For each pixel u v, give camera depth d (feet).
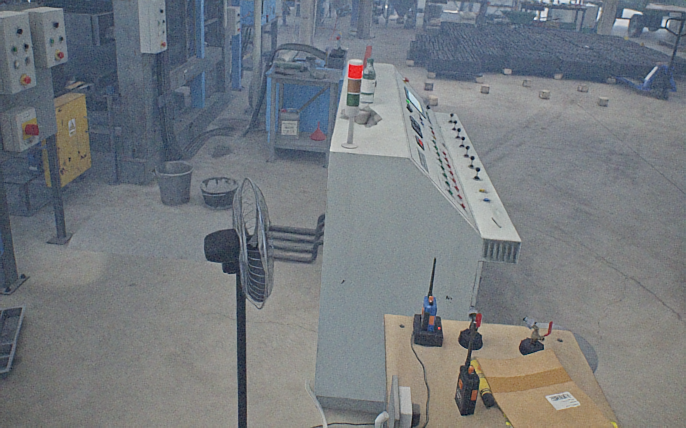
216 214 13.227
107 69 15.514
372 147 6.815
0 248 9.518
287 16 49.063
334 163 6.650
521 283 11.307
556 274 11.721
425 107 11.303
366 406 7.868
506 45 34.840
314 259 11.401
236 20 20.340
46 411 7.548
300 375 8.492
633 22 51.803
